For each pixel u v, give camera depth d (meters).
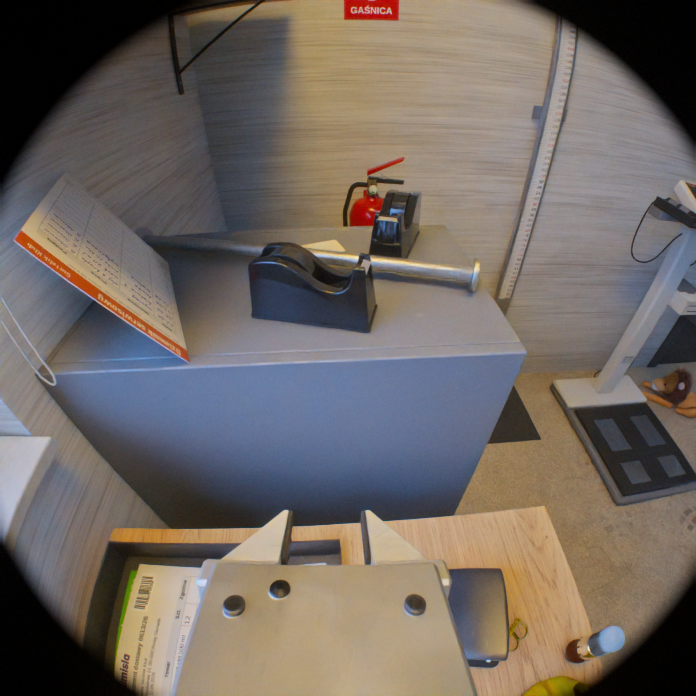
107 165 0.536
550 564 0.485
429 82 0.945
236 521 0.693
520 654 0.400
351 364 0.411
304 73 0.911
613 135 1.047
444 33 0.854
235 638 0.079
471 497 1.329
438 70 0.923
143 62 0.604
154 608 0.434
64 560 0.403
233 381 0.418
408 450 0.548
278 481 0.588
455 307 0.487
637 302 1.551
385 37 0.859
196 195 0.938
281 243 0.444
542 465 1.426
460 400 0.471
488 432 0.529
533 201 1.172
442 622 0.086
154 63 0.650
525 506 1.295
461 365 0.425
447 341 0.432
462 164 1.114
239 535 0.523
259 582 0.095
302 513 0.681
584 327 1.640
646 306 1.295
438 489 0.648
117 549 0.463
